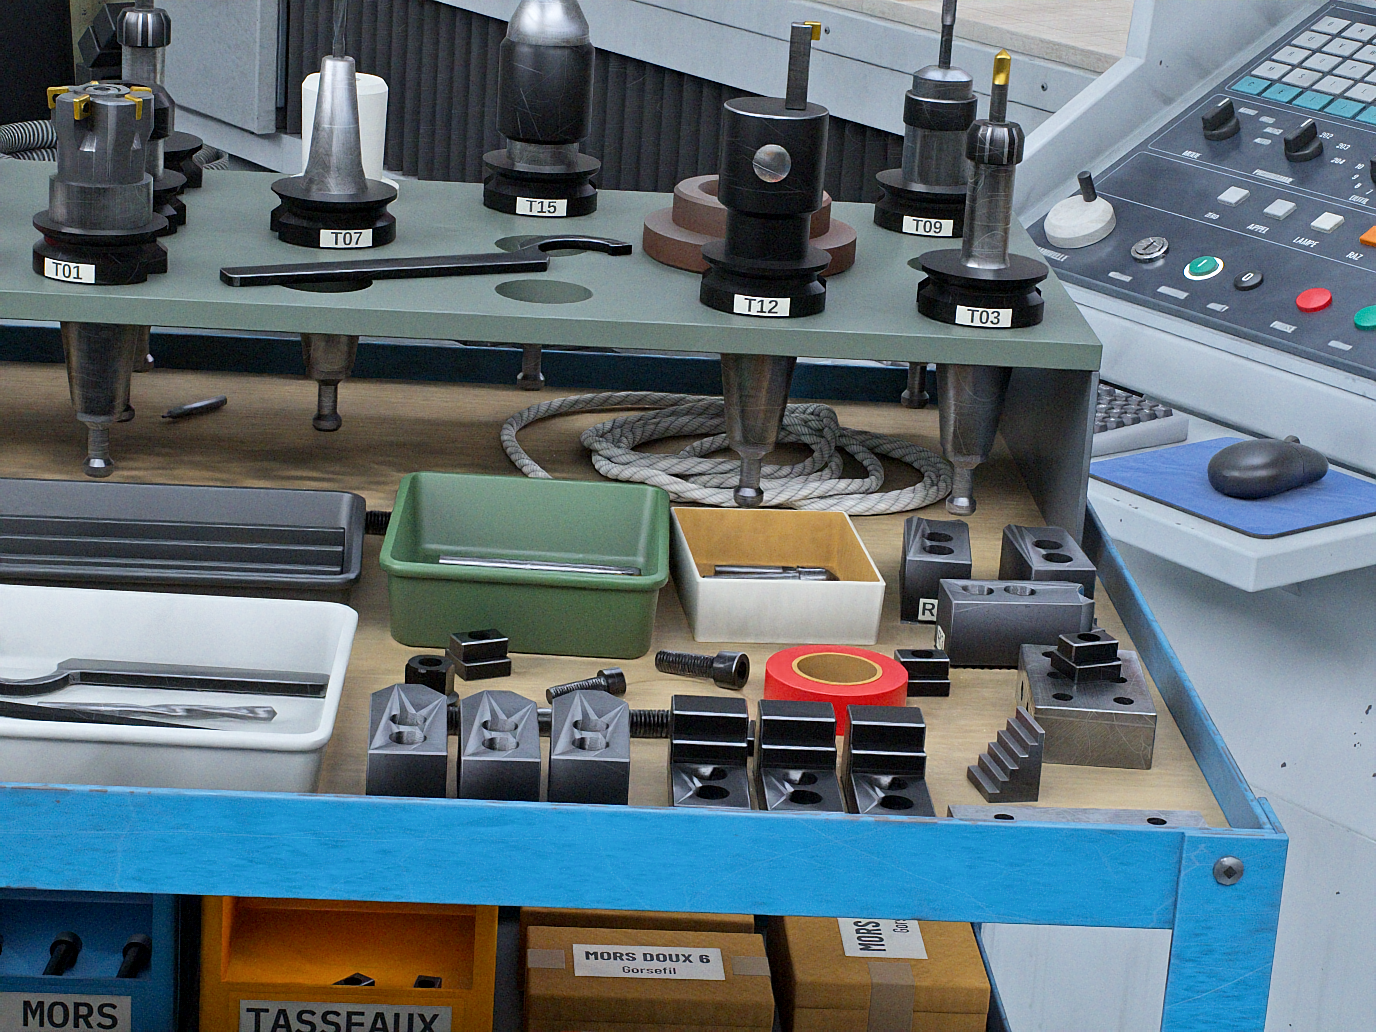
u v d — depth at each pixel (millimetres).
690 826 1222
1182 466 2502
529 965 1760
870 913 1237
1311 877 2722
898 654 1409
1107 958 2930
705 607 1447
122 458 1656
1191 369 2656
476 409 1784
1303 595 2790
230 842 1214
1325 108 2836
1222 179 2793
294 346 1824
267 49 5240
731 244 1559
